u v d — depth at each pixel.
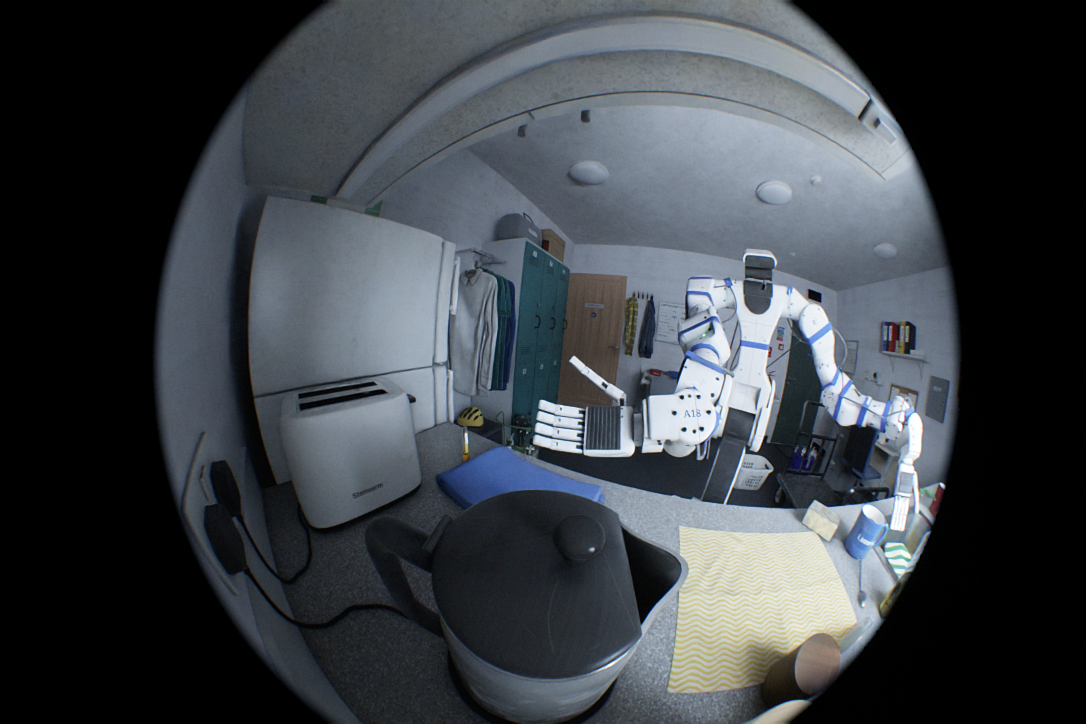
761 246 1.960
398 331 0.533
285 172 0.115
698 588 0.213
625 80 0.116
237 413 0.143
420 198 1.149
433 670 0.089
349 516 0.231
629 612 0.064
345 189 0.231
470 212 1.581
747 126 0.631
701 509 0.395
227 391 0.106
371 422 0.285
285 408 0.181
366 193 0.289
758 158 0.819
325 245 0.298
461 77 0.105
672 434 0.303
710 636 0.130
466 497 0.372
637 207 2.106
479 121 0.182
